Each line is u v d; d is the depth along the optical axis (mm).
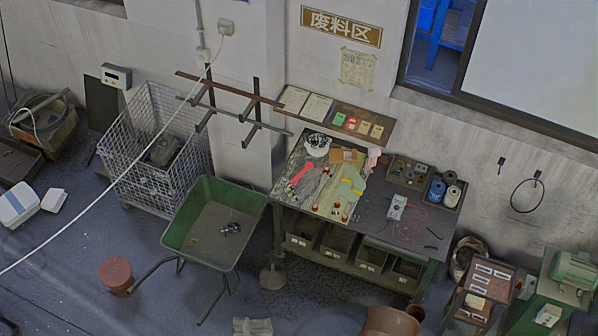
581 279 3329
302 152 4115
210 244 4292
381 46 3414
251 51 3499
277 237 4338
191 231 4348
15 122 4747
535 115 3518
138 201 4558
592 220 3816
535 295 3615
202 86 3825
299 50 3701
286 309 4315
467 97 3627
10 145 5073
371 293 4403
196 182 4324
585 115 3346
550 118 3484
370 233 3773
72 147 5100
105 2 4211
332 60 3659
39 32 4640
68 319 4195
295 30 3579
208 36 3537
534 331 3894
